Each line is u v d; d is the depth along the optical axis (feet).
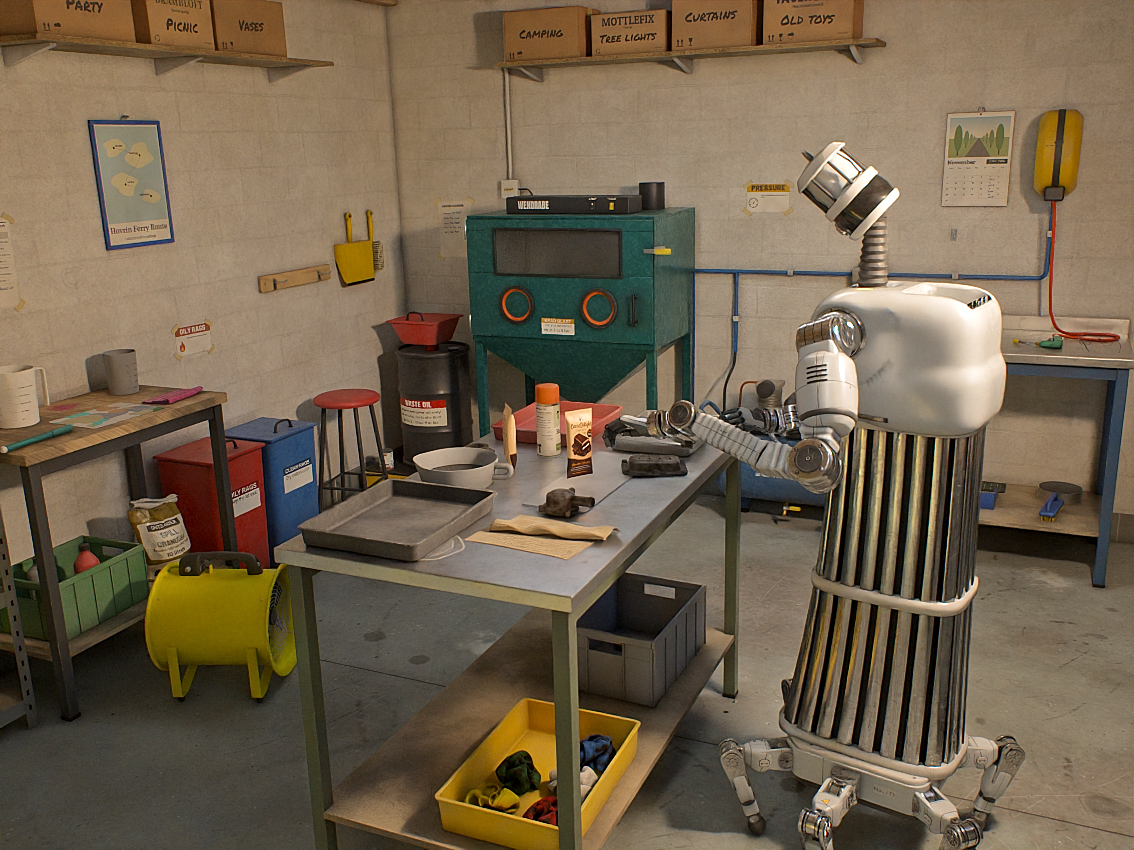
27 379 11.066
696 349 16.676
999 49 13.885
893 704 7.959
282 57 13.969
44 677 11.834
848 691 8.154
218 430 12.468
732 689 10.921
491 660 10.375
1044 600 13.035
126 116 12.740
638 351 14.985
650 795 9.374
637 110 16.104
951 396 7.077
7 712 10.528
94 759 10.202
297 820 9.176
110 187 12.666
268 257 15.354
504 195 17.255
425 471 8.587
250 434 14.421
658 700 9.481
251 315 15.130
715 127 15.675
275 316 15.601
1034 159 14.035
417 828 7.863
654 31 14.935
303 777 9.797
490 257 15.513
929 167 14.592
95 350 12.703
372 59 17.242
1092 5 13.342
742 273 16.059
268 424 14.921
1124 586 13.375
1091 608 12.789
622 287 14.761
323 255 16.507
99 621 11.414
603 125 16.389
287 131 15.501
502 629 12.649
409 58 17.495
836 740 8.346
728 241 16.025
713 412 16.825
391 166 17.984
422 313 17.912
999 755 8.578
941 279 14.892
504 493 8.574
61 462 10.531
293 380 16.102
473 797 8.025
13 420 11.057
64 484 12.466
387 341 18.320
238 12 13.303
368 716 10.807
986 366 7.214
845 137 14.950
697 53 14.644
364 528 7.839
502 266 16.653
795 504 16.637
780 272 15.686
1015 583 13.542
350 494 17.707
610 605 10.732
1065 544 14.765
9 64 11.296
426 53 17.342
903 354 7.192
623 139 16.311
